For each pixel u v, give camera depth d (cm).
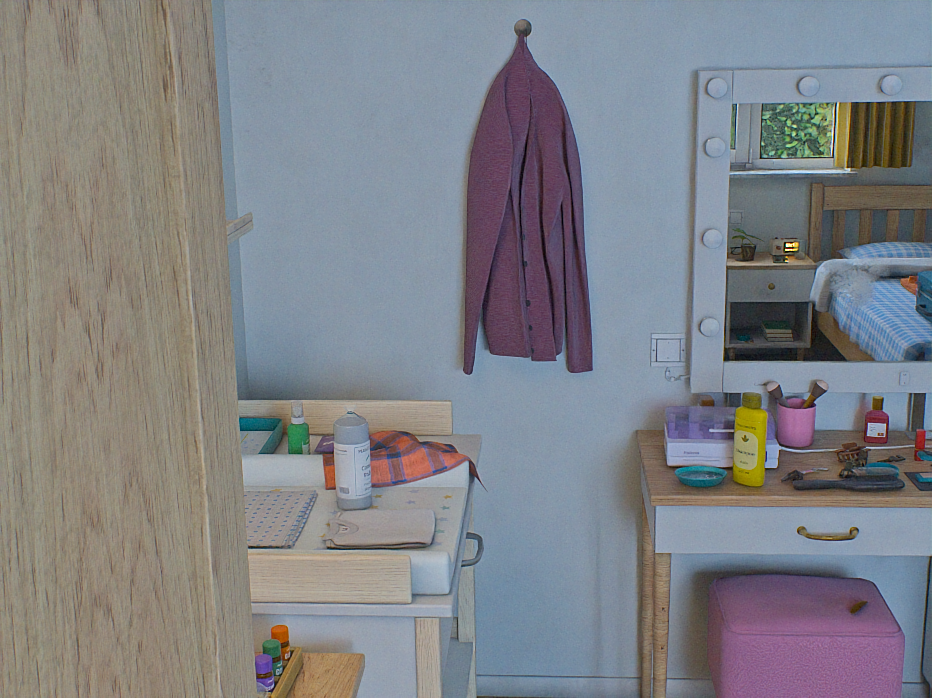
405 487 223.8
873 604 280.1
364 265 304.7
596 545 318.8
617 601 322.2
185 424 59.4
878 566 315.1
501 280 294.0
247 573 68.3
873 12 282.3
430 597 185.2
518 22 287.6
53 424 43.8
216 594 62.0
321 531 204.8
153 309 54.7
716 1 284.0
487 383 310.1
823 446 293.5
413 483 224.5
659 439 300.6
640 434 304.6
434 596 185.5
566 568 320.9
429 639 184.0
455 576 192.3
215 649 62.3
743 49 286.2
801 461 283.7
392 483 224.5
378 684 187.0
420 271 304.2
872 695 272.8
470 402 311.6
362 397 313.2
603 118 292.2
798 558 316.0
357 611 183.6
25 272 41.4
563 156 291.4
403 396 312.4
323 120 296.7
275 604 184.3
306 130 297.5
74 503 45.7
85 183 46.8
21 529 41.1
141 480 53.1
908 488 266.1
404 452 228.5
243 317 309.4
